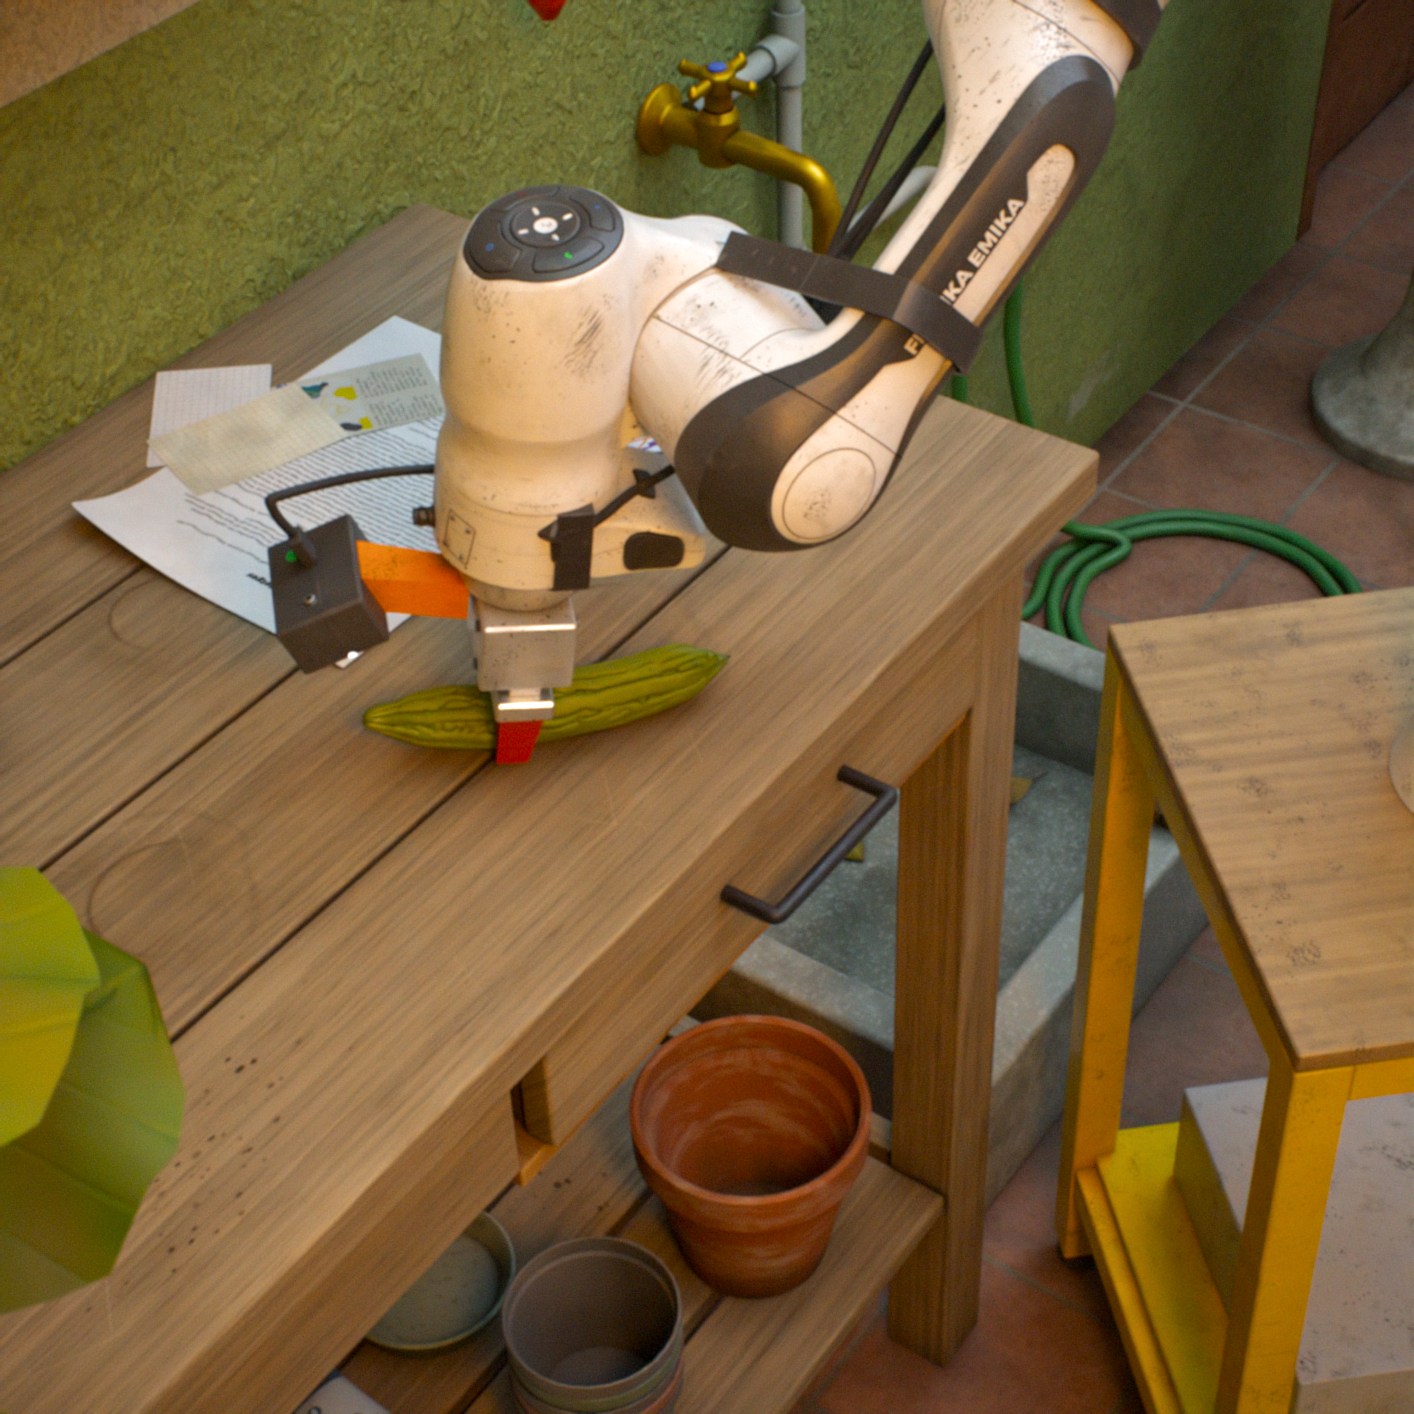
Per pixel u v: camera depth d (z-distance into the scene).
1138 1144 2.024
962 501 1.484
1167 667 1.663
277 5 1.599
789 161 1.918
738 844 1.305
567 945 1.225
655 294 1.157
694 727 1.342
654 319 1.164
